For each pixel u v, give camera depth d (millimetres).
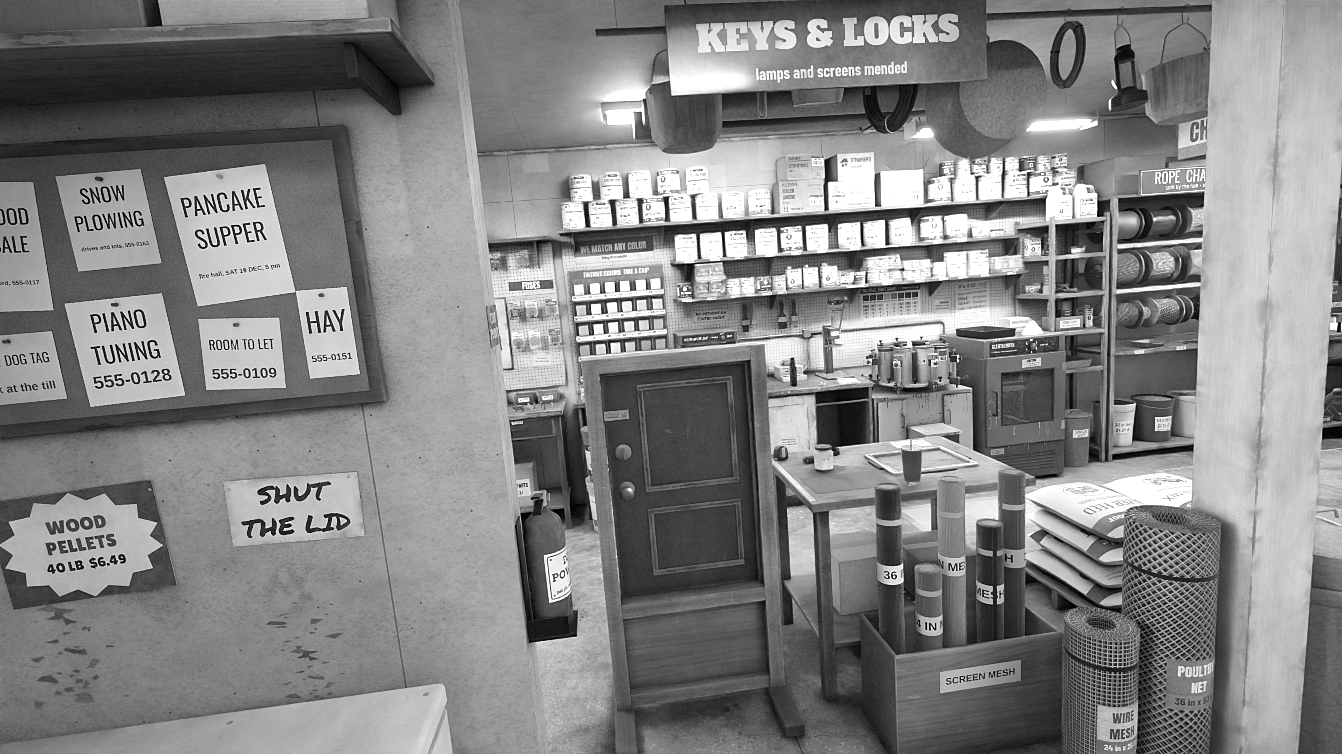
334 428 1496
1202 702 1868
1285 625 1852
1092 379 5564
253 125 1388
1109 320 5028
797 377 4925
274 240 1402
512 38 2675
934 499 3176
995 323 5377
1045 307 5408
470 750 1646
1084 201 4893
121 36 1077
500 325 4897
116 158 1346
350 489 1516
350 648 1573
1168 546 1823
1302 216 1676
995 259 5107
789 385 4763
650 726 2524
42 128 1343
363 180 1428
